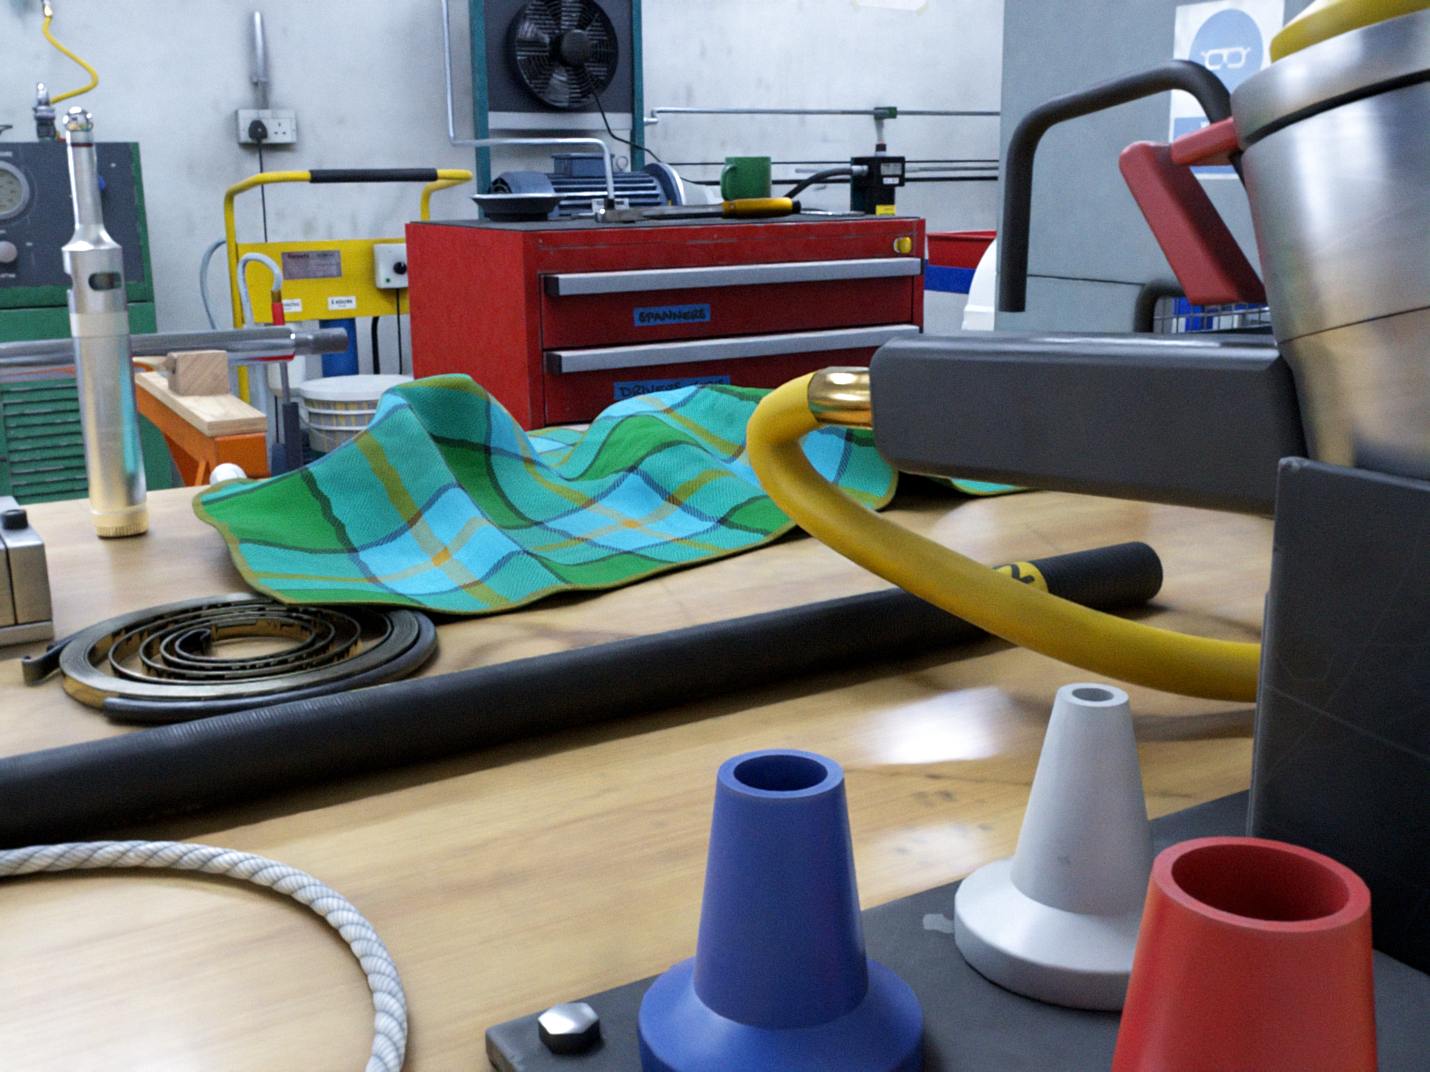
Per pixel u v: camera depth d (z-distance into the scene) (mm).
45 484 3338
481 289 2154
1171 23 582
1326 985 169
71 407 3330
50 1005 248
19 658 425
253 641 438
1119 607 462
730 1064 206
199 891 286
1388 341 242
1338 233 244
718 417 655
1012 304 337
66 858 292
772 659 388
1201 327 2248
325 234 4190
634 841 306
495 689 350
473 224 2221
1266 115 253
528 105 4258
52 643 417
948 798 323
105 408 551
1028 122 324
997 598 372
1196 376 287
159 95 3902
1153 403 296
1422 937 242
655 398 672
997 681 397
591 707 363
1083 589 444
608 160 4021
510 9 4177
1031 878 245
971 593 376
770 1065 205
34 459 3319
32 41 3729
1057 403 315
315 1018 243
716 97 4730
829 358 2303
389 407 548
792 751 221
